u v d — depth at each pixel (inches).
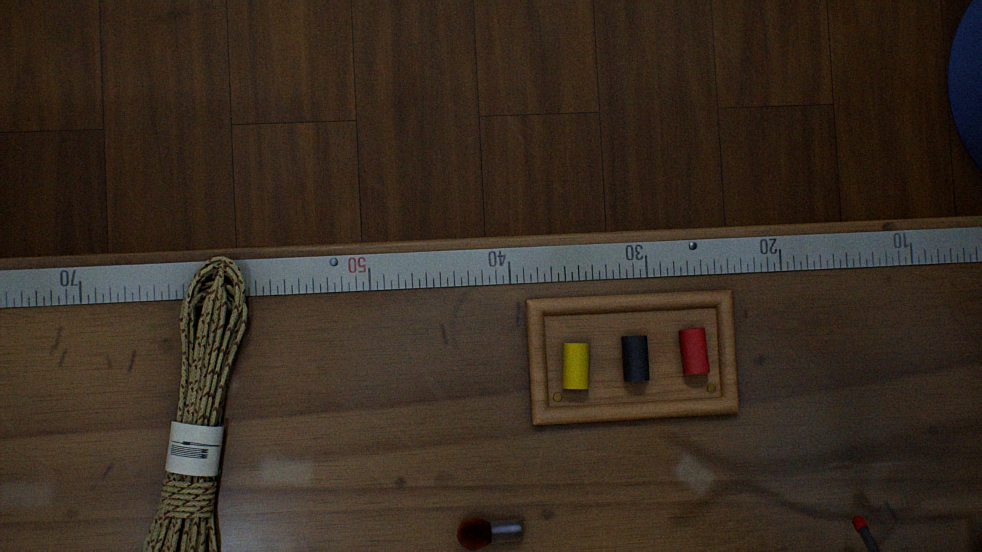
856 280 31.69
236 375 30.10
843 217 68.42
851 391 31.52
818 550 31.21
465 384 30.61
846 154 68.64
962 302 31.92
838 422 31.44
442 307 30.66
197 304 29.54
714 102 68.10
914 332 31.76
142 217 64.86
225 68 65.69
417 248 30.68
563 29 67.53
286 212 65.57
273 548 29.95
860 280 31.70
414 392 30.48
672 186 67.61
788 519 31.18
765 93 68.40
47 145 64.61
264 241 65.38
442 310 30.66
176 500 28.93
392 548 30.22
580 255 31.00
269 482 30.03
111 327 29.88
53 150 64.62
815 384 31.44
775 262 31.46
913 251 31.82
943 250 31.90
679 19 68.17
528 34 67.33
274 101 65.84
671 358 30.88
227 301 29.75
